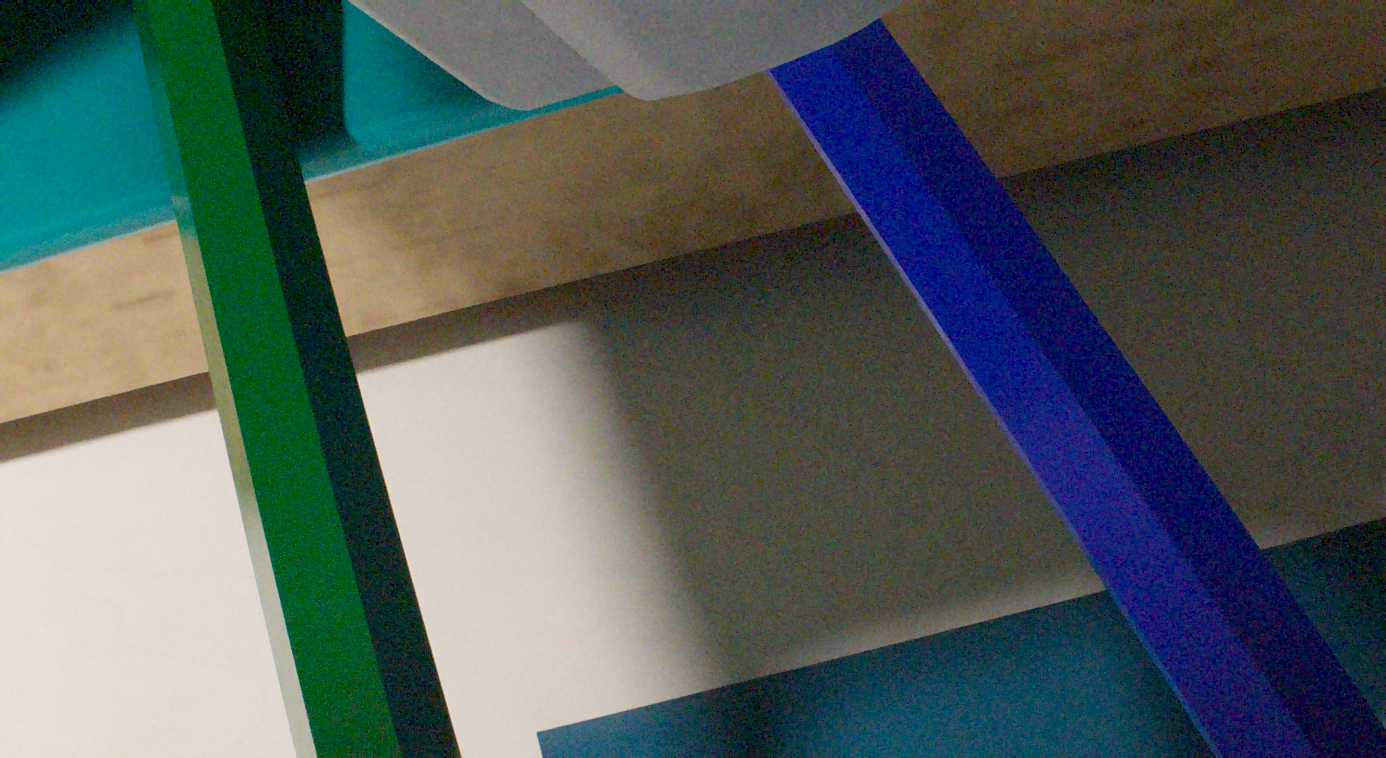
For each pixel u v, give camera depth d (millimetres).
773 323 288
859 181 146
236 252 147
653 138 278
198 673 256
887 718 237
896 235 143
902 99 148
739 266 297
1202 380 271
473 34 62
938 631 247
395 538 136
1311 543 248
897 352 281
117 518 276
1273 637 122
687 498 267
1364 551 246
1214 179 298
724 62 67
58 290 272
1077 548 253
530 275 284
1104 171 302
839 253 296
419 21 60
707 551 260
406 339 294
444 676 251
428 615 258
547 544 264
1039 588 250
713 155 281
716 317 290
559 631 254
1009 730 234
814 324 287
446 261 281
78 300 274
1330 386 267
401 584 133
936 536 258
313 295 146
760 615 252
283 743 247
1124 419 131
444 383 287
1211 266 286
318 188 273
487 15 61
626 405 280
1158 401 269
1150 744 230
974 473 264
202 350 280
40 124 170
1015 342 136
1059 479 132
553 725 244
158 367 280
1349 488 255
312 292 146
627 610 255
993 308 137
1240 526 127
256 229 148
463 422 281
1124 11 282
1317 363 270
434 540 267
